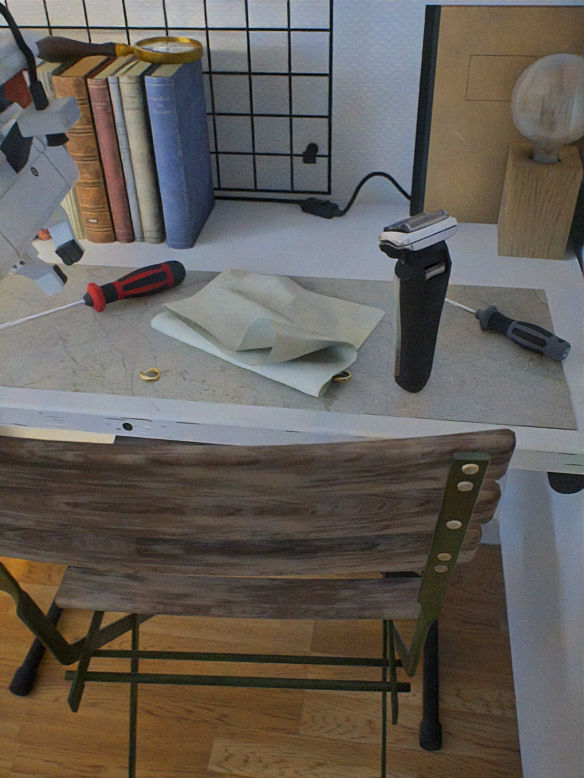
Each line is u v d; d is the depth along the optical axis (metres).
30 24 0.937
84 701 1.159
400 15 0.869
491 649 1.214
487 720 1.120
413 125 0.945
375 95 0.929
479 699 1.147
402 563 0.544
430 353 0.647
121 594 0.796
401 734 1.106
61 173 0.648
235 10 0.892
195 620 1.271
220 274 0.850
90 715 1.141
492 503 0.483
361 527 0.494
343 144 0.973
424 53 0.864
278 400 0.670
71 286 0.841
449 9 0.839
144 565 0.547
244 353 0.705
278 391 0.680
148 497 0.484
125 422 0.669
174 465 0.431
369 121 0.950
